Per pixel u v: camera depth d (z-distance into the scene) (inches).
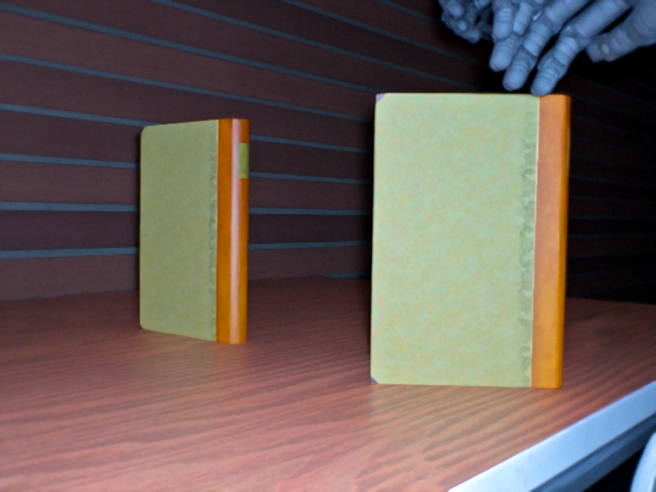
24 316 35.44
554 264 22.15
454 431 17.66
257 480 14.21
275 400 20.31
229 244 28.79
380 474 14.65
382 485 14.05
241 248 28.87
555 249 22.13
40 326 32.49
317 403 20.06
